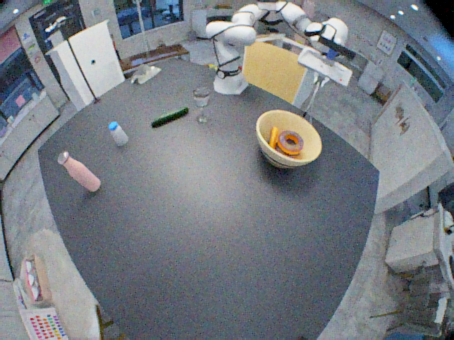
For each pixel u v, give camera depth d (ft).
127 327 1.172
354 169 2.076
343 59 8.217
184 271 1.493
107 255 1.515
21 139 4.866
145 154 2.113
